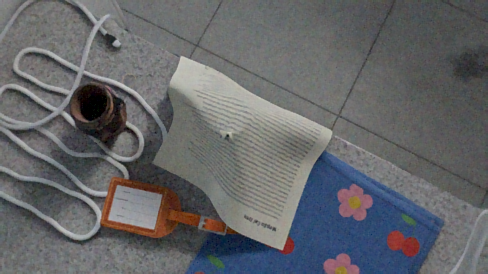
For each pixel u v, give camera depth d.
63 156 0.820
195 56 1.783
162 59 0.848
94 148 0.821
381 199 0.788
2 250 0.792
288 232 0.782
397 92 1.739
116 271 0.782
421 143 1.702
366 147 1.704
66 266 0.785
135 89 0.839
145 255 0.785
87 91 0.769
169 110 0.831
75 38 0.860
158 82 0.841
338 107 1.734
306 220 0.786
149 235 0.779
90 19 0.860
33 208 0.799
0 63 0.854
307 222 0.785
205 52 1.785
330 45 1.779
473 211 0.786
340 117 1.727
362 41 1.779
